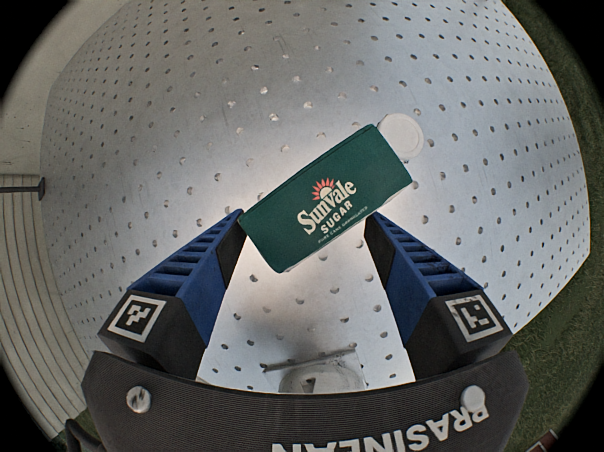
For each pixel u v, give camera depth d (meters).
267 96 0.271
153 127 0.287
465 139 0.255
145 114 0.285
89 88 0.286
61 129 0.306
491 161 0.254
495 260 0.271
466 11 0.204
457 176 0.264
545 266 0.260
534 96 0.216
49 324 0.679
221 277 0.096
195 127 0.283
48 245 0.351
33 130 0.432
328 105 0.267
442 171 0.265
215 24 0.257
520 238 0.262
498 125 0.243
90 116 0.294
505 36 0.198
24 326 0.436
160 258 0.310
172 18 0.256
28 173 0.636
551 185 0.239
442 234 0.275
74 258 0.337
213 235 0.099
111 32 0.262
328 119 0.270
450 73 0.241
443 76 0.244
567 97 0.680
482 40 0.216
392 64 0.250
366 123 0.266
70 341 0.818
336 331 0.302
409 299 0.073
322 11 0.243
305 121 0.272
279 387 0.298
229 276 0.104
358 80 0.259
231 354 0.320
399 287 0.083
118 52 0.271
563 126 0.209
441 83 0.246
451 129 0.256
